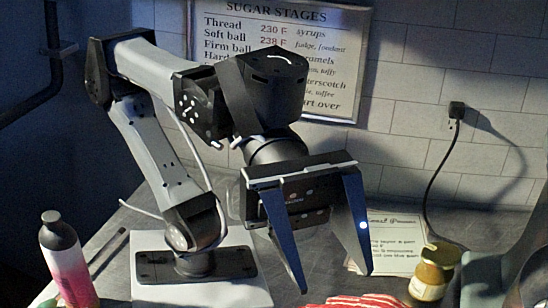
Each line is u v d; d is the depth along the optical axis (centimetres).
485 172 84.8
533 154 81.7
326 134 89.8
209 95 48.1
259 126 44.6
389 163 88.6
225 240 75.0
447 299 62.5
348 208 38.8
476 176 85.4
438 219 83.8
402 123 85.9
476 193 86.3
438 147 85.6
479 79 80.6
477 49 79.4
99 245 70.2
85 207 111.6
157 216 79.6
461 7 78.3
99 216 111.2
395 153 87.8
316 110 88.5
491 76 80.0
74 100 101.8
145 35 70.5
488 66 79.7
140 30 69.2
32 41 100.5
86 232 114.9
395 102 85.1
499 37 78.1
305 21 84.5
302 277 34.4
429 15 79.9
